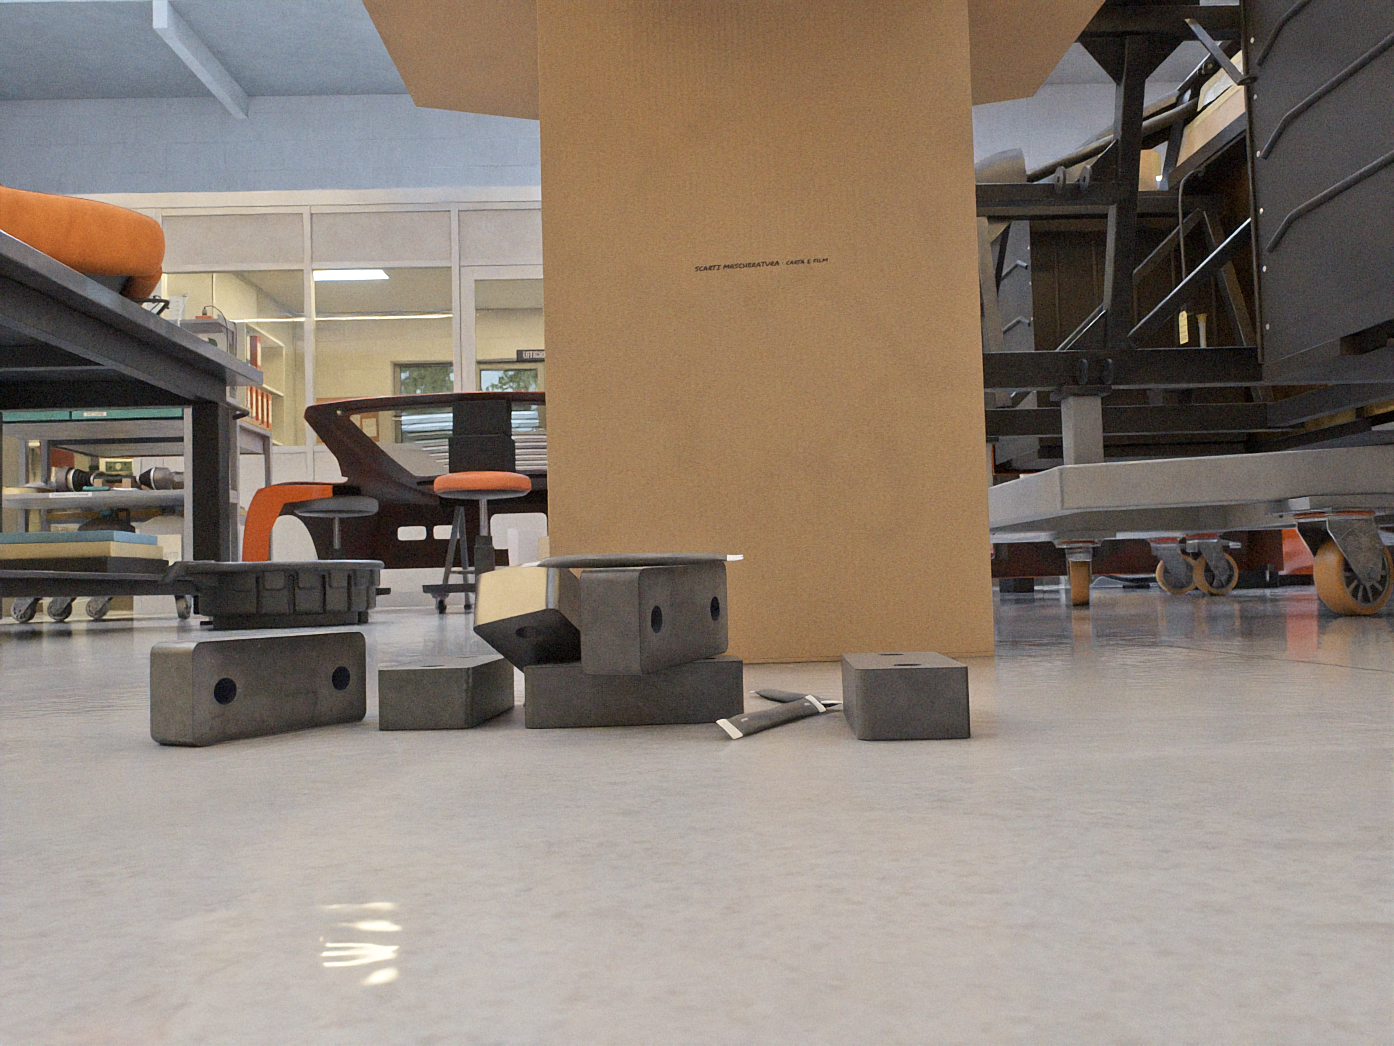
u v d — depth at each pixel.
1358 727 0.503
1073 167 2.821
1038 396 2.691
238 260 7.007
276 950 0.229
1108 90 9.999
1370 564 1.652
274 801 0.397
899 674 0.505
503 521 6.978
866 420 1.033
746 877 0.275
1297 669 0.802
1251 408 2.495
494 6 1.158
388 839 0.330
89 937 0.241
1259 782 0.379
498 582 0.607
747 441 1.029
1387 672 0.760
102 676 1.101
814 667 0.953
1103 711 0.589
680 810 0.360
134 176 9.711
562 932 0.235
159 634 2.456
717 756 0.472
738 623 1.020
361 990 0.204
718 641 0.622
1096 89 9.996
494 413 4.011
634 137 1.040
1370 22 1.418
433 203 7.052
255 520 4.510
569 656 0.632
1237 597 3.018
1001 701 0.650
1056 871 0.273
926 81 1.050
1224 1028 0.176
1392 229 1.387
